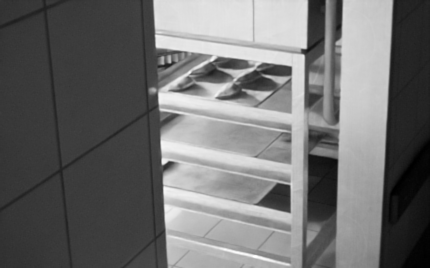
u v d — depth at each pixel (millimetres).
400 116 2460
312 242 2789
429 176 2885
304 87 2442
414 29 2444
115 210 1238
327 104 2440
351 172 2442
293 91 2460
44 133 1070
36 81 1041
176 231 2875
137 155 1267
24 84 1022
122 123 1218
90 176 1171
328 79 2412
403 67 2408
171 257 3030
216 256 2792
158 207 1344
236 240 3120
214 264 2983
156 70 1275
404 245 2738
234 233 3164
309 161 3675
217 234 3161
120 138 1220
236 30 2462
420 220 2873
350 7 2274
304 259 2666
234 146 2852
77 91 1115
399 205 2508
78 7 1089
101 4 1130
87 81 1130
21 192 1049
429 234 3023
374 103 2338
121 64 1193
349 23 2291
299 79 2438
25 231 1068
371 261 2514
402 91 2437
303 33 2373
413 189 2622
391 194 2484
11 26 987
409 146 2599
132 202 1275
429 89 2700
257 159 2730
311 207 3320
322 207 3318
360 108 2362
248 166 2724
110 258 1247
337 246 2548
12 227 1045
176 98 2787
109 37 1158
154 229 1344
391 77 2317
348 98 2367
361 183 2440
